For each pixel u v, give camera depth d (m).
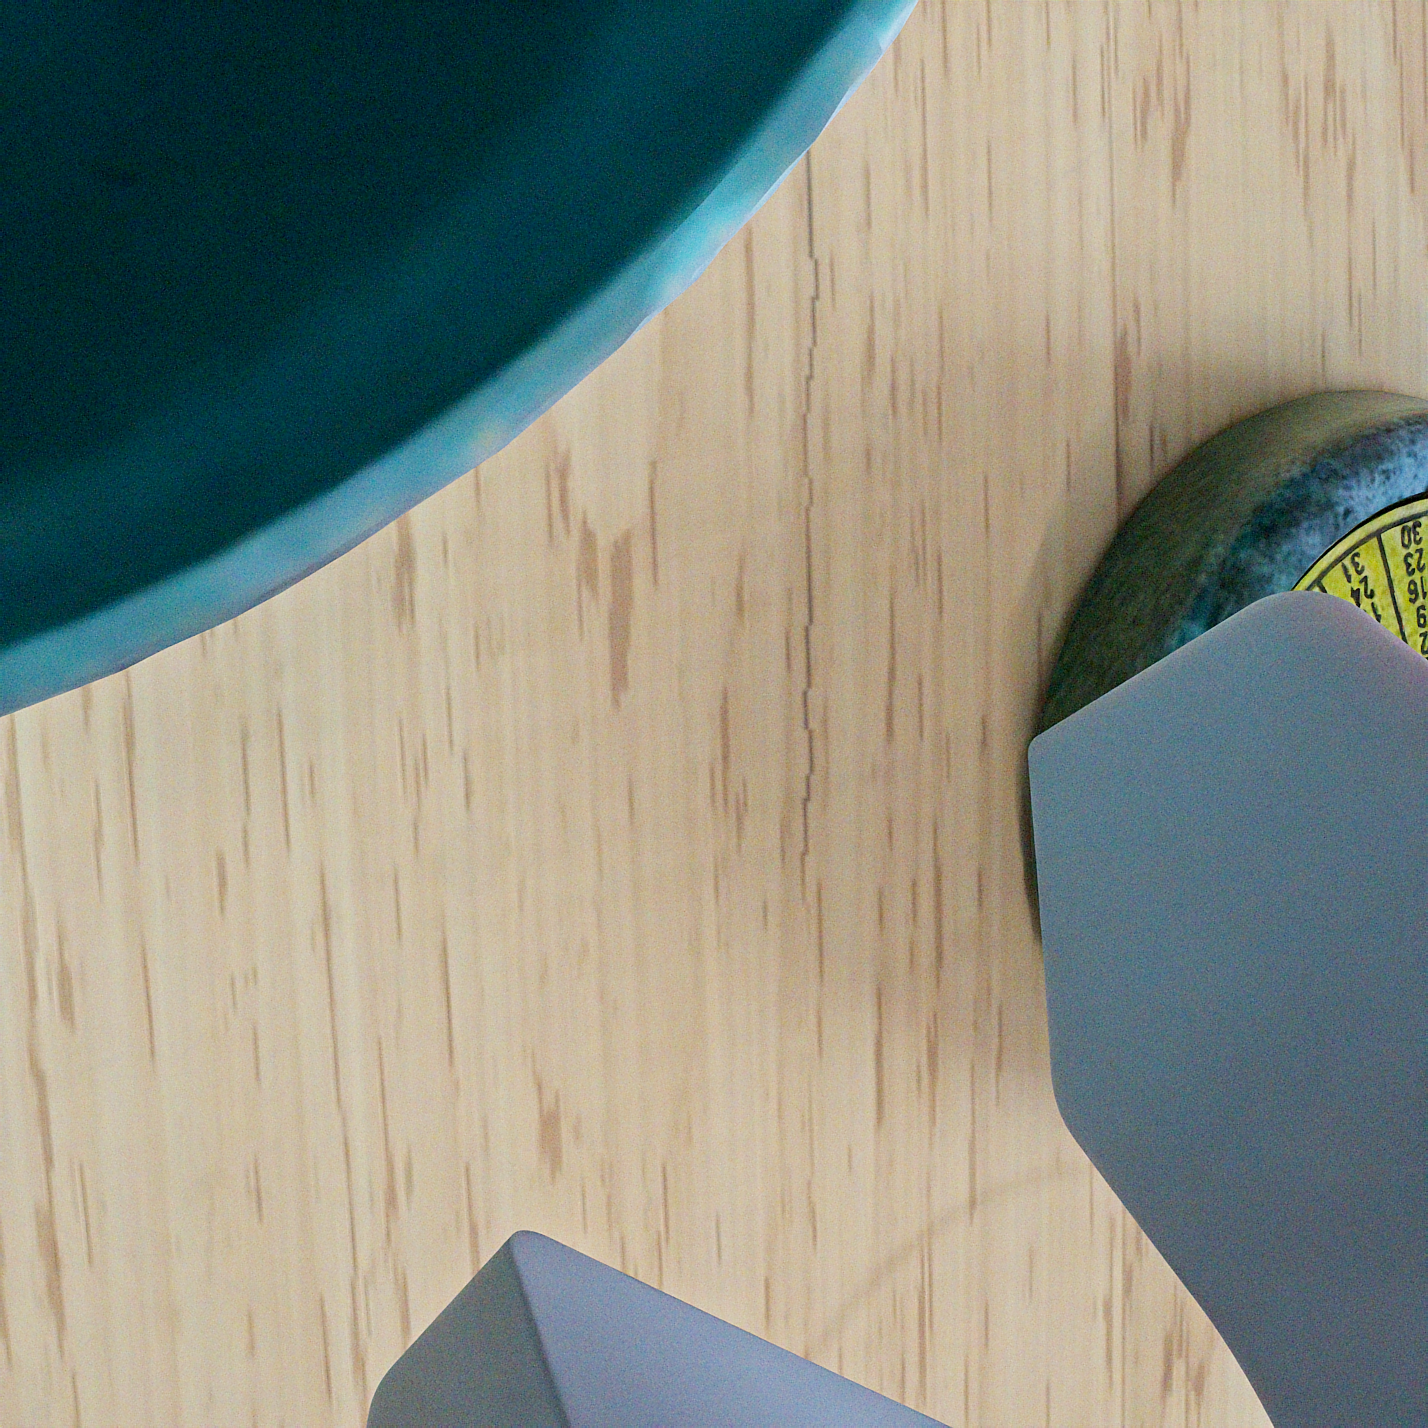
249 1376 0.243
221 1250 0.240
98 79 0.172
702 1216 0.263
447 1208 0.250
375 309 0.134
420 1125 0.248
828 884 0.264
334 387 0.130
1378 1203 0.110
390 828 0.242
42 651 0.116
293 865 0.238
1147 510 0.272
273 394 0.132
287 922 0.239
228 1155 0.239
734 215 0.128
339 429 0.127
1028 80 0.262
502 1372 0.148
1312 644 0.135
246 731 0.235
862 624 0.262
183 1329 0.239
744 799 0.259
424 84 0.153
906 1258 0.275
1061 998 0.131
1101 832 0.137
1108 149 0.268
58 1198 0.232
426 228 0.138
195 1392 0.241
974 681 0.269
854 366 0.258
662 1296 0.164
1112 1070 0.126
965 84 0.259
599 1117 0.256
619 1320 0.157
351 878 0.241
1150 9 0.268
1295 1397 0.107
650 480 0.249
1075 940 0.133
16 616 0.119
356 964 0.242
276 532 0.120
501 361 0.126
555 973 0.252
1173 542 0.267
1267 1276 0.112
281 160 0.156
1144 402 0.274
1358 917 0.121
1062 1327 0.285
